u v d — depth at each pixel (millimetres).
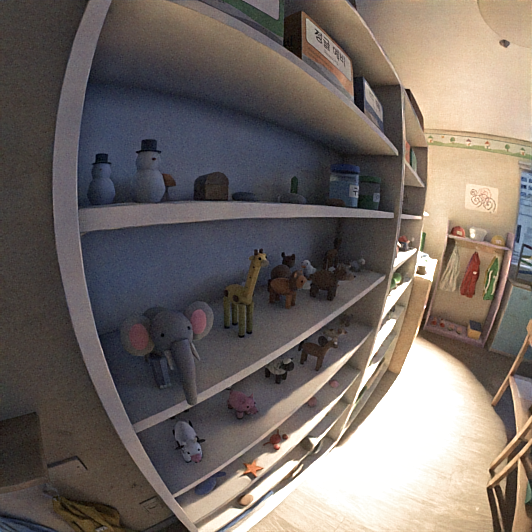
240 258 554
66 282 124
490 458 669
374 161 733
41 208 252
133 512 442
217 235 492
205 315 262
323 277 542
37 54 154
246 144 487
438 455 850
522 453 411
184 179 406
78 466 310
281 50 223
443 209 2243
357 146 652
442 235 2308
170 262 426
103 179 253
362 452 1004
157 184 224
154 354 250
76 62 85
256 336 391
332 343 573
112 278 348
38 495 217
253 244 575
